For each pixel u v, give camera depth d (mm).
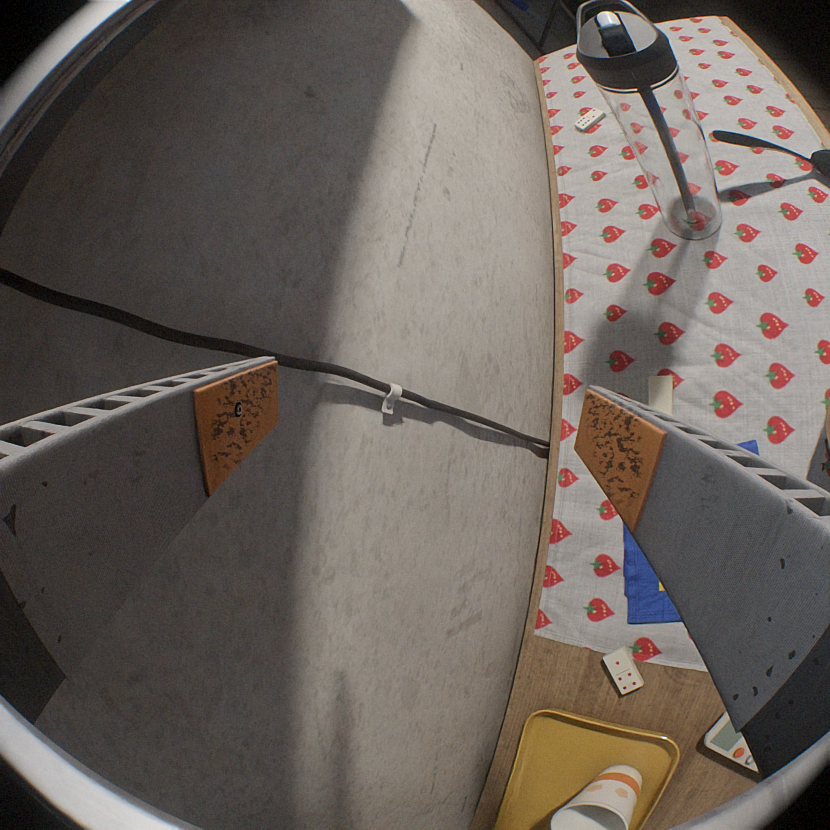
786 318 230
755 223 249
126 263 139
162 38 114
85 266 124
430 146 292
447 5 328
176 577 158
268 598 194
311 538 216
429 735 290
